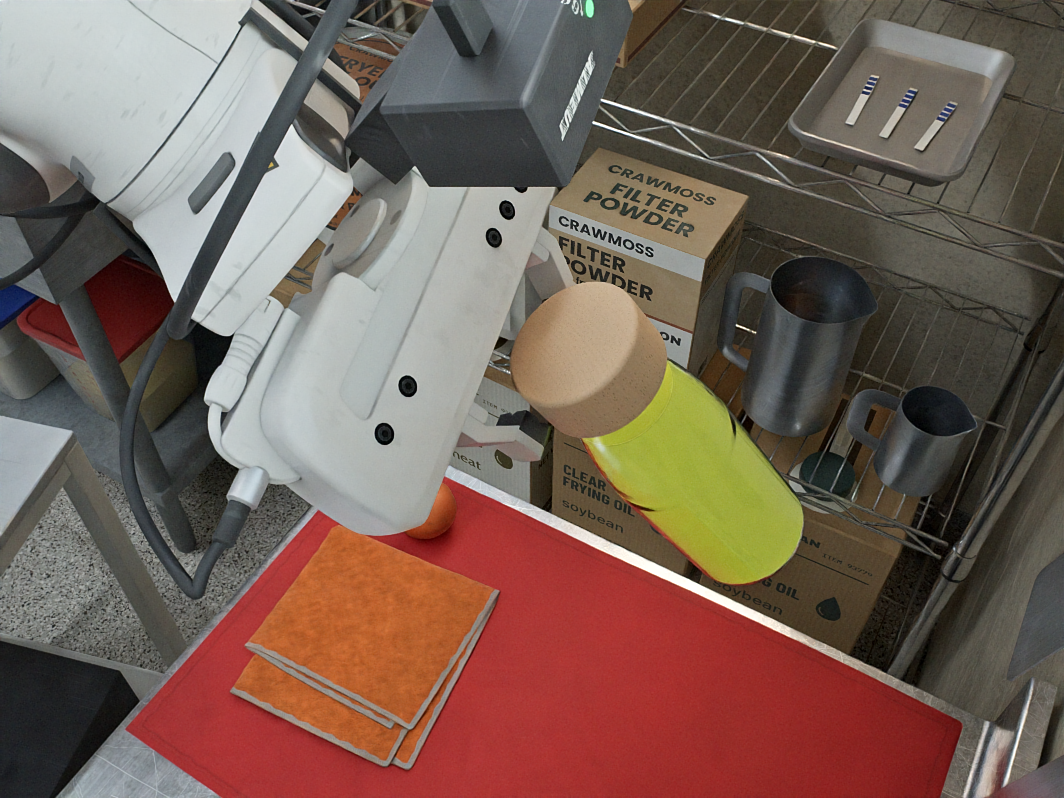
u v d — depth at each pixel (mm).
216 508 1993
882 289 1617
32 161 356
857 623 1431
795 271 1249
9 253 1338
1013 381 1522
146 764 749
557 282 453
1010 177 1388
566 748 755
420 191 382
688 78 1543
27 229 1283
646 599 837
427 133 273
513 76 257
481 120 261
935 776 741
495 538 876
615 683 789
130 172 326
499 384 1493
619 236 1185
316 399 355
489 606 826
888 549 1301
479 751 754
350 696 774
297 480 369
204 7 322
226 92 322
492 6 275
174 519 1836
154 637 1385
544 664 799
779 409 1276
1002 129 1350
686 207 1201
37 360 1878
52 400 1911
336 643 803
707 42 1487
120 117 316
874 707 775
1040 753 671
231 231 250
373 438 368
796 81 1455
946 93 1032
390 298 384
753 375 1285
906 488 1237
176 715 773
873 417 1443
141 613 1335
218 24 322
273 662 794
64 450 1076
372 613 820
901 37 1075
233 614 829
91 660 1544
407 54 279
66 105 313
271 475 356
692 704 777
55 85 308
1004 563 1255
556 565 858
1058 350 1528
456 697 782
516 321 1384
